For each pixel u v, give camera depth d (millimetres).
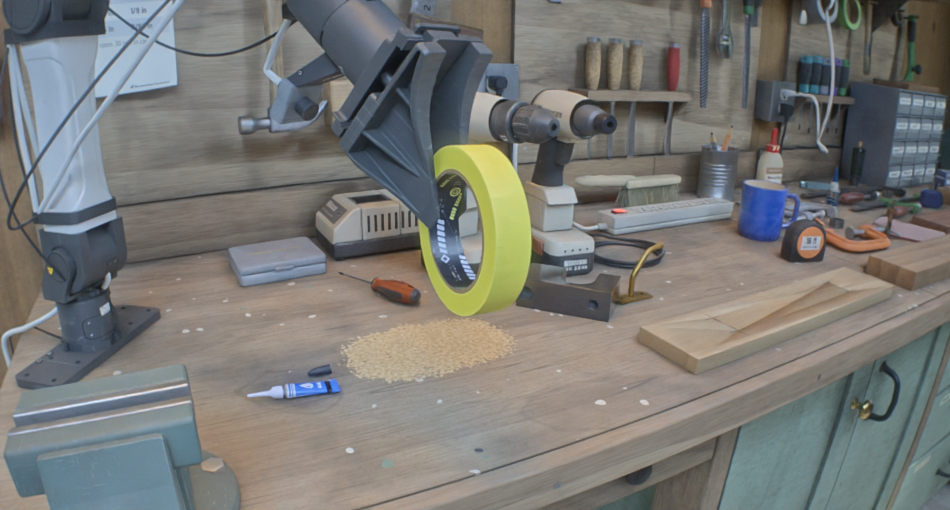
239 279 826
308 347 666
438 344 675
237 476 459
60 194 552
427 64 375
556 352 660
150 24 831
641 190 1247
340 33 415
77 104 379
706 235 1074
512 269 368
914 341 977
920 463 1240
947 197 1414
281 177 1003
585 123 764
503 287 373
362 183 1049
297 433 516
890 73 1706
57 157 540
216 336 686
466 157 375
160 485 290
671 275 881
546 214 886
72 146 516
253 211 981
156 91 869
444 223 443
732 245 1022
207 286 829
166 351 648
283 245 909
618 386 593
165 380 333
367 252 940
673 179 1261
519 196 364
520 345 675
